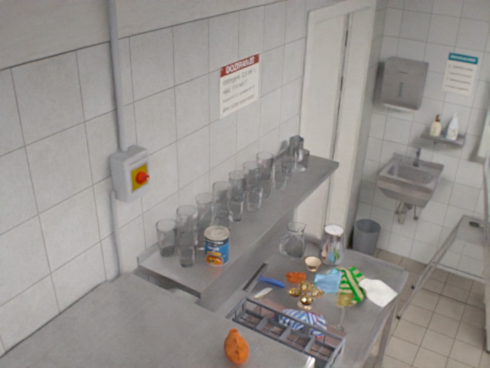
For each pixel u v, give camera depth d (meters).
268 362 1.285
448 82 3.428
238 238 1.895
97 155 1.435
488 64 3.238
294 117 2.575
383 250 4.269
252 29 1.980
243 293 2.440
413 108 3.544
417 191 3.509
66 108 1.288
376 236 4.005
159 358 1.287
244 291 2.454
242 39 1.937
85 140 1.378
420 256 4.104
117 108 1.432
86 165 1.407
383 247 4.267
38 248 1.333
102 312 1.433
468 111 3.435
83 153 1.385
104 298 1.487
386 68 3.506
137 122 1.546
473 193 3.648
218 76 1.865
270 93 2.269
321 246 2.622
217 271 1.715
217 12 1.759
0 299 1.261
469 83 3.352
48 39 1.187
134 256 1.721
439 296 3.738
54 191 1.330
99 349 1.306
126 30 1.405
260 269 2.598
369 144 3.957
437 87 3.488
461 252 3.887
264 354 1.309
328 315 2.312
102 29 1.327
